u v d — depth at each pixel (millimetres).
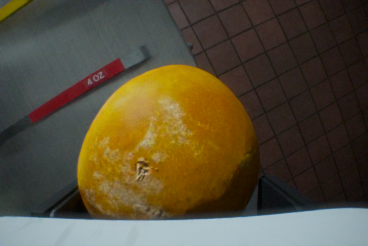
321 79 1179
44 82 235
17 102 236
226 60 1134
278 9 1113
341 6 1129
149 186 69
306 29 1136
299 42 1143
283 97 1178
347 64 1177
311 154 1234
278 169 1232
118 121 75
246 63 1142
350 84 1194
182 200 71
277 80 1164
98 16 230
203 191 74
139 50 219
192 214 74
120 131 73
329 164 1252
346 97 1203
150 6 232
